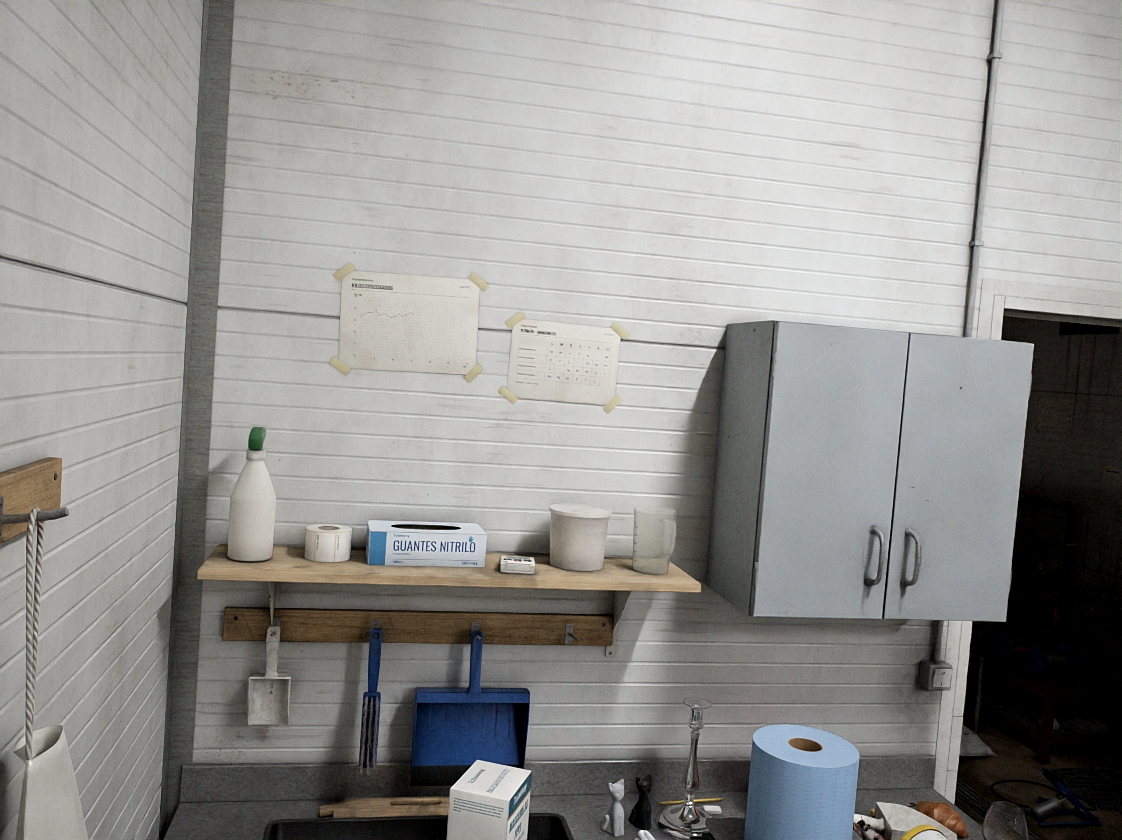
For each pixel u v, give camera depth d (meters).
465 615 2.044
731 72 2.098
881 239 2.198
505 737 2.050
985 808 4.142
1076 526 5.352
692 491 2.147
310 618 1.978
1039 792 4.348
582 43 2.029
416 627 2.024
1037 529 5.663
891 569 1.949
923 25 2.182
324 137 1.936
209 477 1.936
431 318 2.002
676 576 1.964
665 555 2.145
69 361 1.174
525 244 2.033
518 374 2.048
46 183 1.060
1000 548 1.997
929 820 2.024
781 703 2.228
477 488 2.048
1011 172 2.253
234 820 1.899
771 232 2.143
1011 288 2.272
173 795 1.963
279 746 2.001
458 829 1.650
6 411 0.985
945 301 2.241
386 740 2.046
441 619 2.034
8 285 0.969
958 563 1.980
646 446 2.118
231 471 1.944
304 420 1.966
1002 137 2.242
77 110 1.144
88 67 1.175
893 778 2.284
